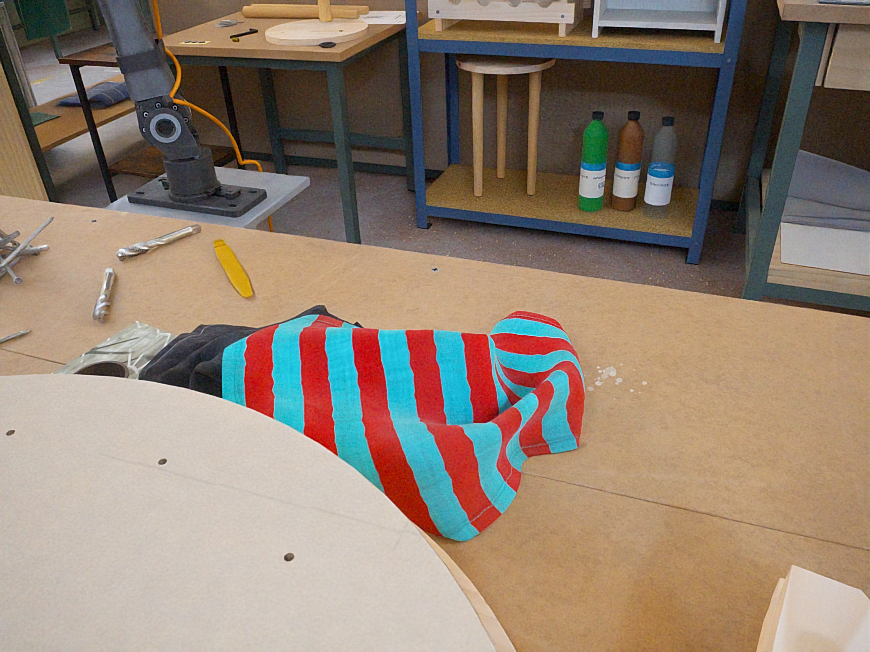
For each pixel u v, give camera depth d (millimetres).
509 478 420
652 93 2204
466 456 397
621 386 495
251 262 669
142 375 475
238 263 661
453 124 2480
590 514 401
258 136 2808
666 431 455
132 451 253
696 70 2123
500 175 2414
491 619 268
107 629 193
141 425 265
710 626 339
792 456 432
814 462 427
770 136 2150
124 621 195
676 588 358
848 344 526
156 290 632
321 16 2093
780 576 361
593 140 2052
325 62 1900
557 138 2391
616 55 1847
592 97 2276
